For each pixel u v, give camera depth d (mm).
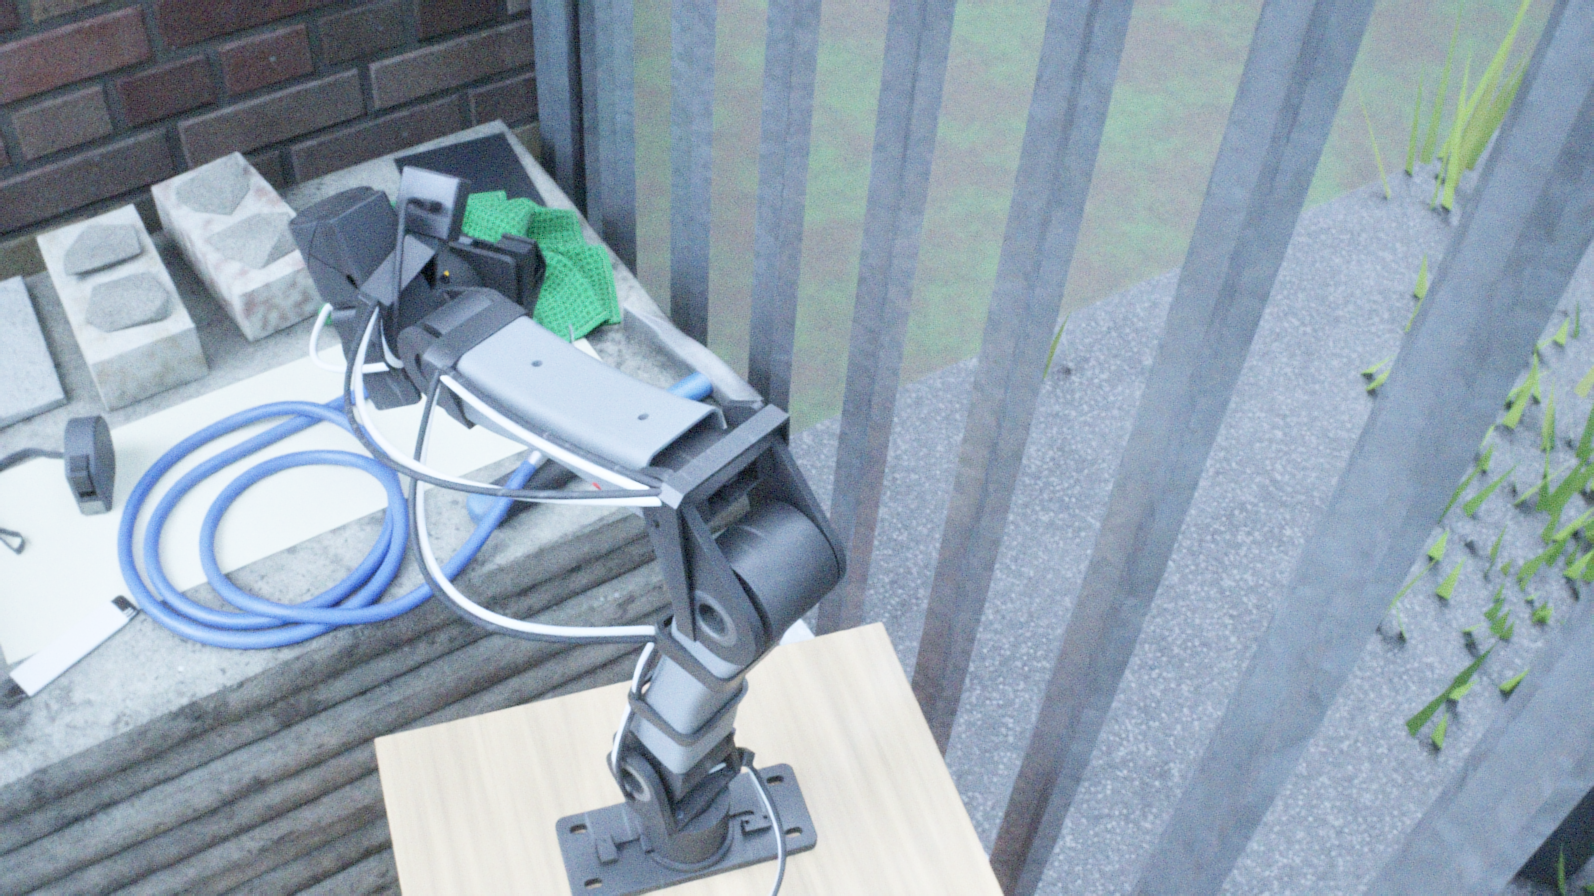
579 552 1327
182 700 1164
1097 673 1155
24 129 1459
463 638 1326
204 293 1485
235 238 1430
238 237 1431
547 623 1365
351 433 1348
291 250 1434
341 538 1285
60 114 1472
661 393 842
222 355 1427
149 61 1497
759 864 1120
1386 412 800
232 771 1244
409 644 1288
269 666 1193
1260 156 822
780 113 1265
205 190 1482
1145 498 1038
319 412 1350
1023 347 1075
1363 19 726
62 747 1127
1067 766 1255
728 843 1112
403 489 1325
